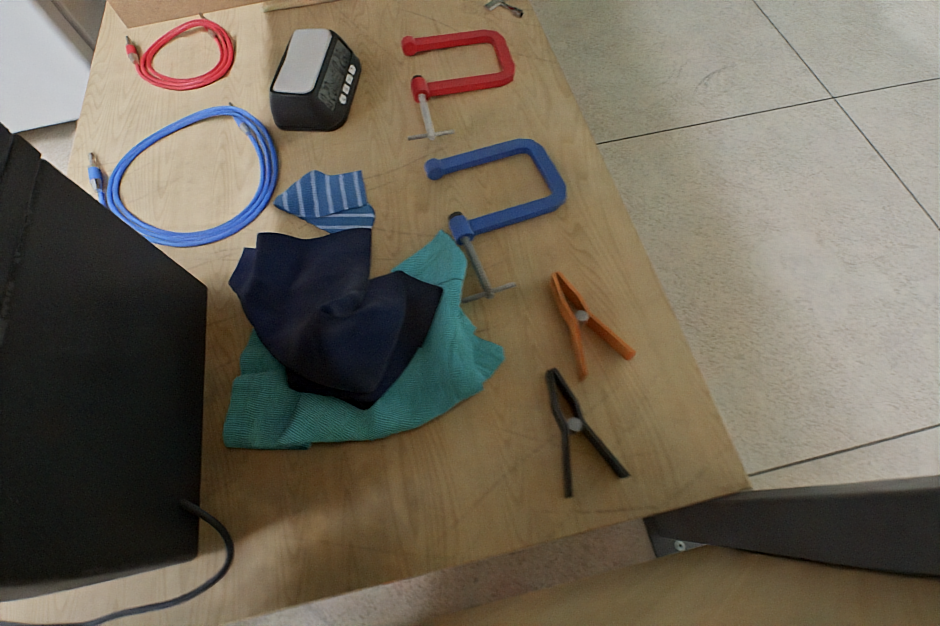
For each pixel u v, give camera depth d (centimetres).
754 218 74.4
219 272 50.0
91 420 29.5
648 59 91.9
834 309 67.0
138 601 36.7
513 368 44.1
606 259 49.0
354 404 42.0
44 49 71.9
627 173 79.3
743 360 64.2
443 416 42.4
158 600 36.7
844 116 83.5
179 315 41.7
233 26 69.0
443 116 59.1
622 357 44.2
